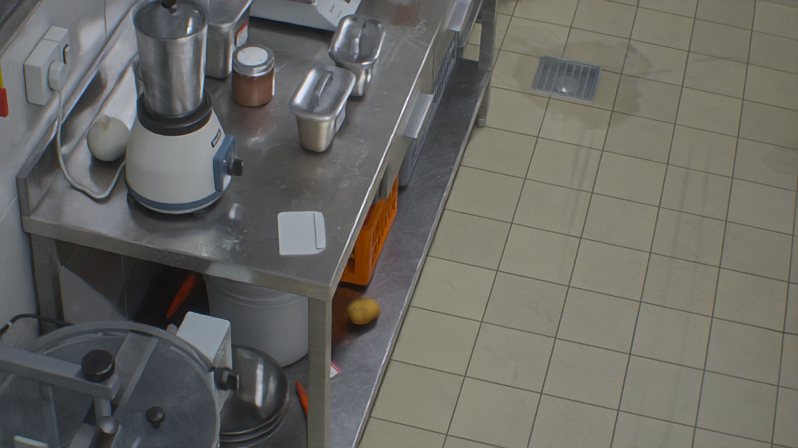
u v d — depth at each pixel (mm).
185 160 3086
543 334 4237
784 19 5445
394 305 3992
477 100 4646
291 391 3758
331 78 3340
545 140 4862
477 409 4025
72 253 3460
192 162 3093
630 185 4720
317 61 3568
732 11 5462
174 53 2967
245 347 3642
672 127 4943
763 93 5107
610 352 4196
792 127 4977
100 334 3162
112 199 3185
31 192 3117
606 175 4750
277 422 3537
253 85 3399
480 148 4818
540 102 5006
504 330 4241
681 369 4160
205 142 3102
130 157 3127
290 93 3475
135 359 2922
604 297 4353
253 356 3637
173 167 3085
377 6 3745
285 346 3770
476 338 4218
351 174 3277
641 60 5207
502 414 4016
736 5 5493
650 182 4735
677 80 5134
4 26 2240
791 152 4880
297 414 3704
